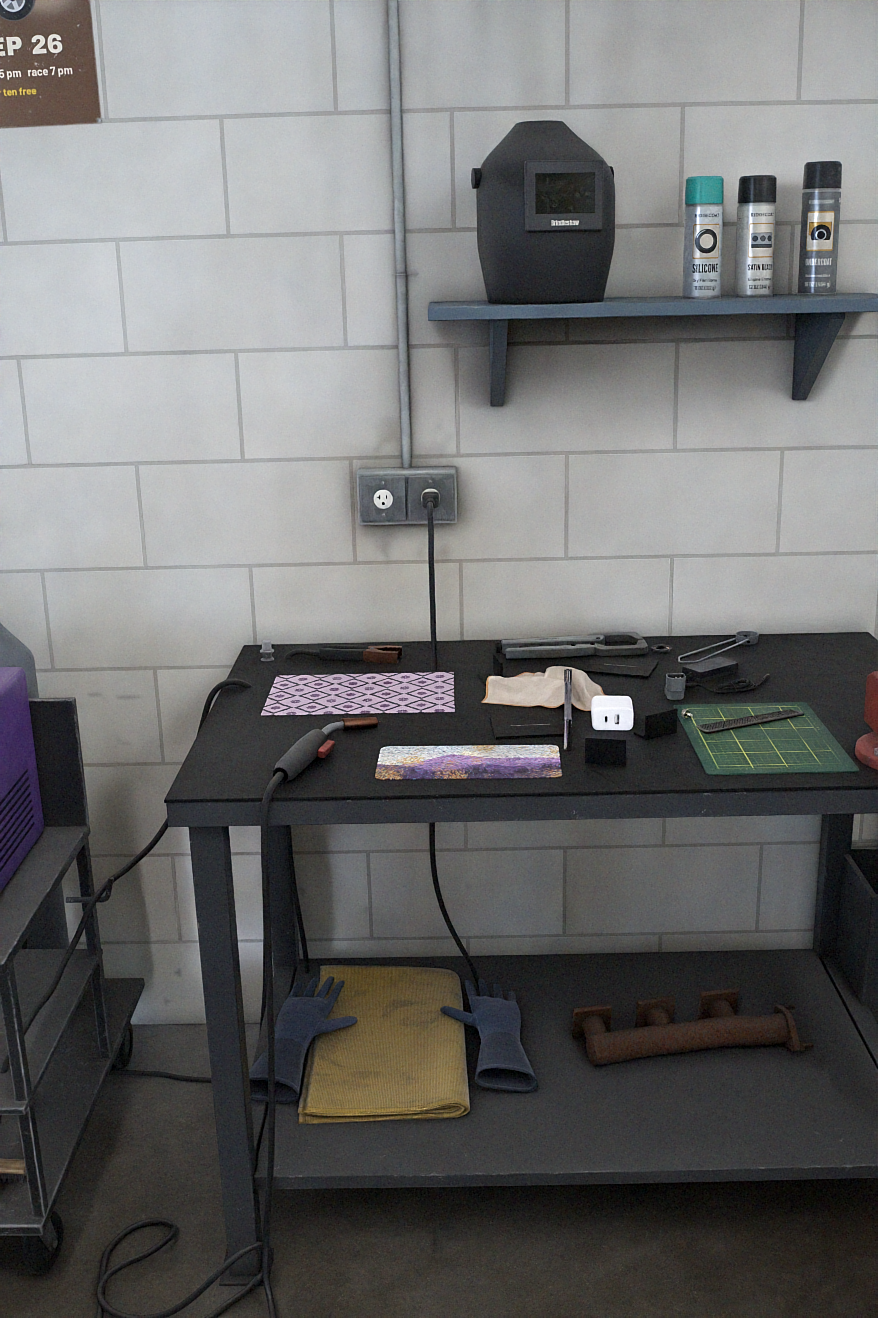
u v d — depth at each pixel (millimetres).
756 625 2556
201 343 2407
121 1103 2568
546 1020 2477
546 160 2056
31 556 2527
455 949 2770
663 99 2277
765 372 2414
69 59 2264
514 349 2406
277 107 2286
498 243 2132
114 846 2706
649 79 2268
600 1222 2219
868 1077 2277
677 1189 2293
